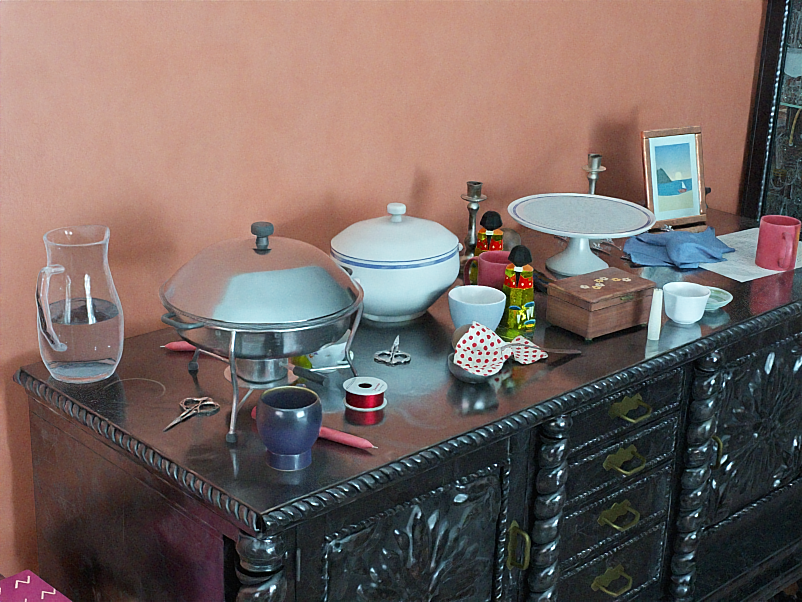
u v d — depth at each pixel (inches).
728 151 141.44
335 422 78.53
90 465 81.00
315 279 76.27
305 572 75.37
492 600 89.82
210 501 70.54
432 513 82.56
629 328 95.00
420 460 75.17
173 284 77.37
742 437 107.06
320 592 76.71
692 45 131.53
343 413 79.74
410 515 81.11
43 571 88.97
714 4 132.25
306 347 75.83
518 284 93.17
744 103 141.06
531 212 105.98
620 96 125.61
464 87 110.39
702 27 131.89
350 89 101.65
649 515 100.52
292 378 80.40
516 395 83.21
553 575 89.87
